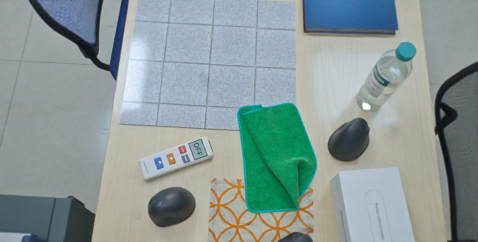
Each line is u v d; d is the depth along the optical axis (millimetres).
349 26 1056
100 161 1713
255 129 968
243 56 1043
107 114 1781
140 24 1067
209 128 979
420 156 970
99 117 1775
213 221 911
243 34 1064
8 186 1671
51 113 1777
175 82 1016
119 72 1025
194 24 1071
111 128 977
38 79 1827
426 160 967
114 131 975
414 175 955
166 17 1076
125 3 1431
